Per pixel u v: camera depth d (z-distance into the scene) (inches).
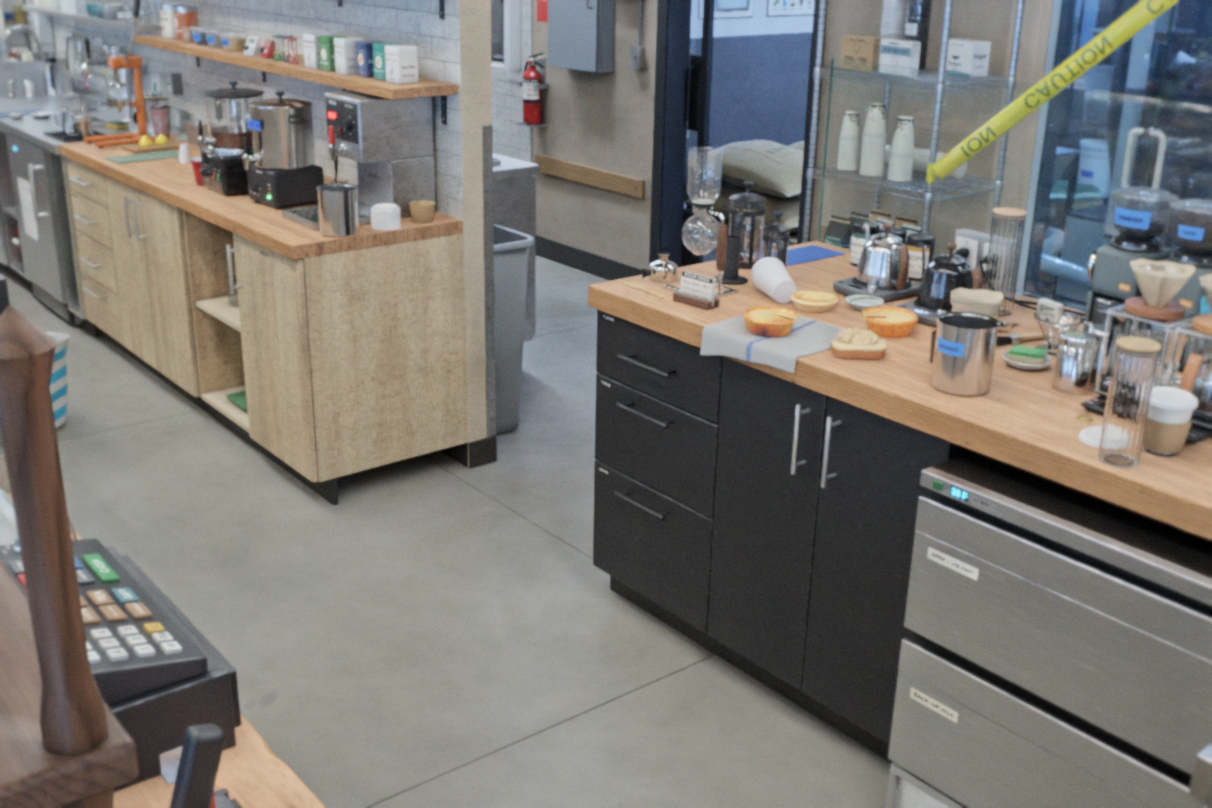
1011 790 99.77
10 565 64.57
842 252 151.25
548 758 120.30
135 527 163.72
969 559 98.34
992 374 111.10
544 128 286.60
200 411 202.21
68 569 17.85
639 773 118.42
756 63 325.60
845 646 118.04
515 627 142.47
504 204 208.21
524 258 186.99
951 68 187.65
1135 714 89.53
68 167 223.23
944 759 104.65
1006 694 98.19
